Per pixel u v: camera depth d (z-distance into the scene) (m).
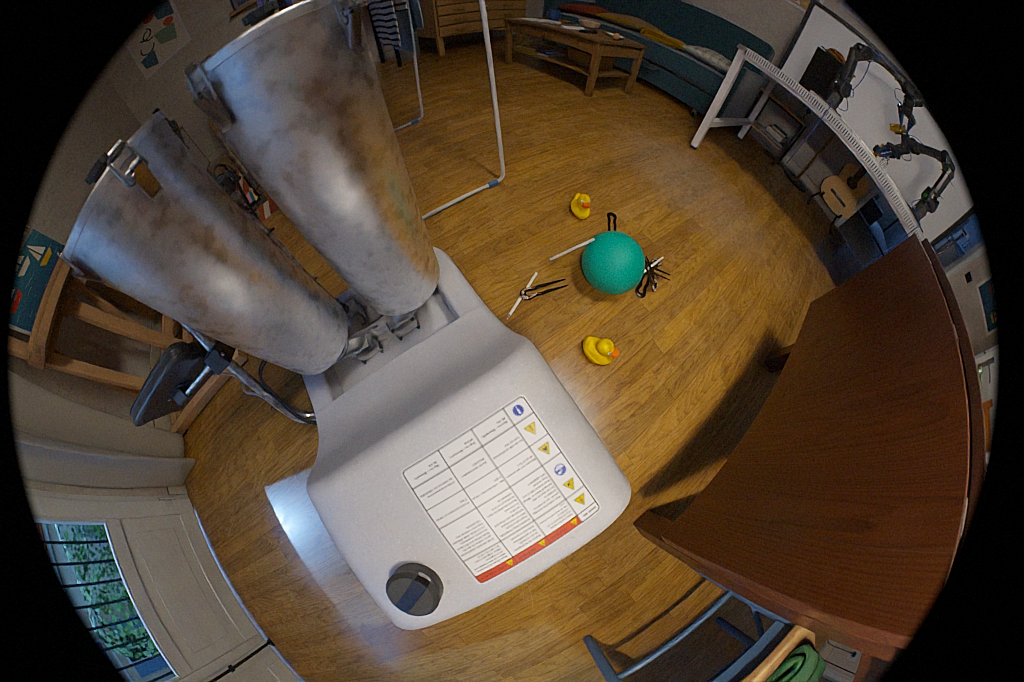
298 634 0.462
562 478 0.308
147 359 0.593
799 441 0.255
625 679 0.438
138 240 0.072
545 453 0.316
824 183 0.856
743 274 0.820
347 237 0.251
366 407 0.467
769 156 1.198
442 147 0.978
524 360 0.357
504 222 0.847
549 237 0.830
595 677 0.452
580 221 0.853
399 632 0.508
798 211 1.012
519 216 0.854
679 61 0.916
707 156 1.053
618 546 0.589
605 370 0.716
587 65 1.062
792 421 0.301
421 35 1.329
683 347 0.735
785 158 1.163
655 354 0.728
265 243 0.232
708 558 0.240
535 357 0.371
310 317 0.333
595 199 0.886
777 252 0.873
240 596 0.472
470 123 1.039
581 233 0.838
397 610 0.257
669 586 0.542
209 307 0.177
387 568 0.273
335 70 0.102
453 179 0.911
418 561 0.278
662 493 0.624
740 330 0.754
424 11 1.028
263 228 0.263
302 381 0.704
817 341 0.365
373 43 1.301
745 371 0.714
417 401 0.397
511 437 0.321
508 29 1.038
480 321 0.528
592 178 0.921
